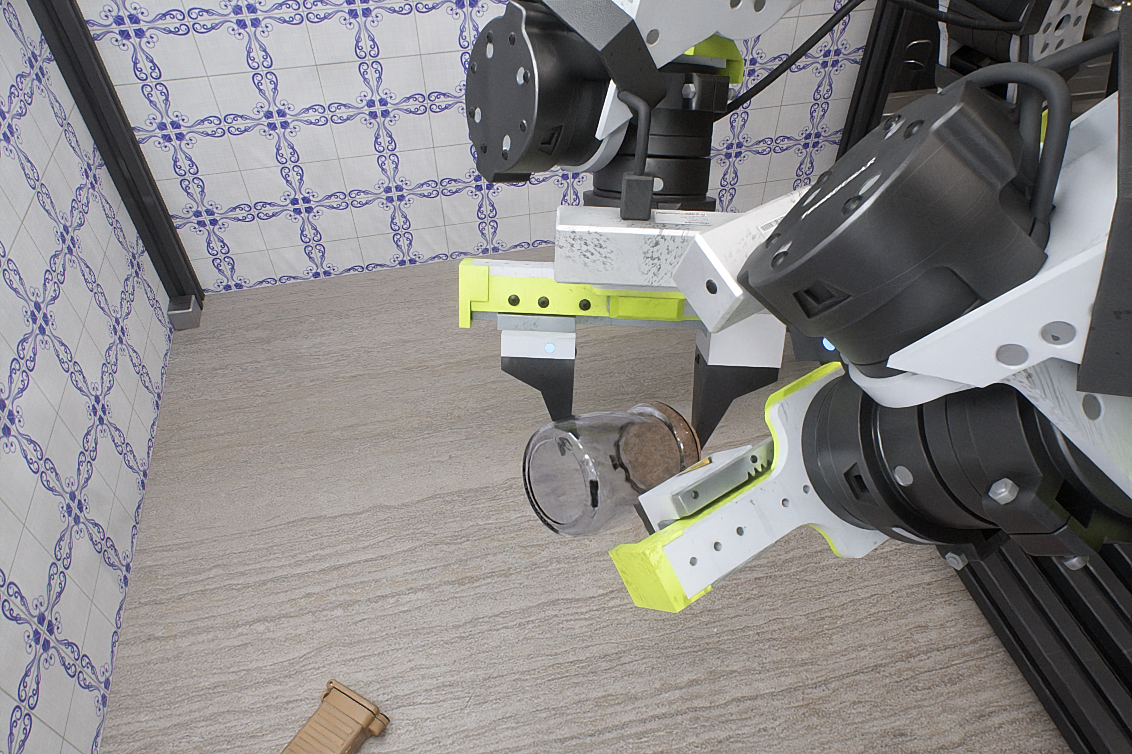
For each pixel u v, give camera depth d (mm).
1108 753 540
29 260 599
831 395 265
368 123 843
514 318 400
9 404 538
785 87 929
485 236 978
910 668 620
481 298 396
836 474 247
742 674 617
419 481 750
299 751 551
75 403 633
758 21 331
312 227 914
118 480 688
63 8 678
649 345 881
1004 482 187
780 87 927
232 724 592
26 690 502
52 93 689
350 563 688
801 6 863
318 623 648
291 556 693
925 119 176
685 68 347
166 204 854
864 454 234
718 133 952
